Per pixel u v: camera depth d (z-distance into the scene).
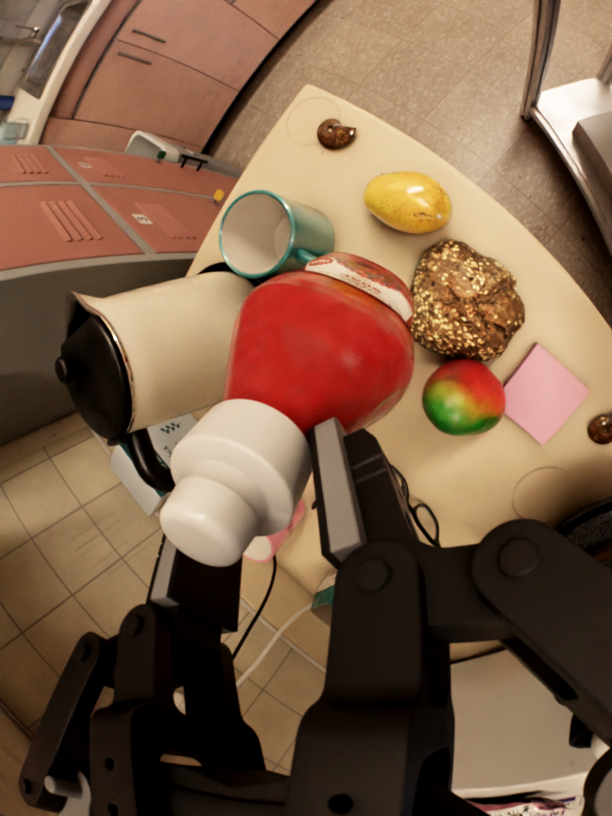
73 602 0.340
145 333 0.246
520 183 0.817
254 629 0.467
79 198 0.410
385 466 0.063
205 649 0.058
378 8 0.680
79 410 0.279
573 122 0.536
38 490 0.405
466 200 0.260
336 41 0.836
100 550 0.414
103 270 0.355
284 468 0.066
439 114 0.838
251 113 1.131
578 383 0.256
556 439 0.291
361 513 0.058
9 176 0.335
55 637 0.291
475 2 0.493
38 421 0.450
